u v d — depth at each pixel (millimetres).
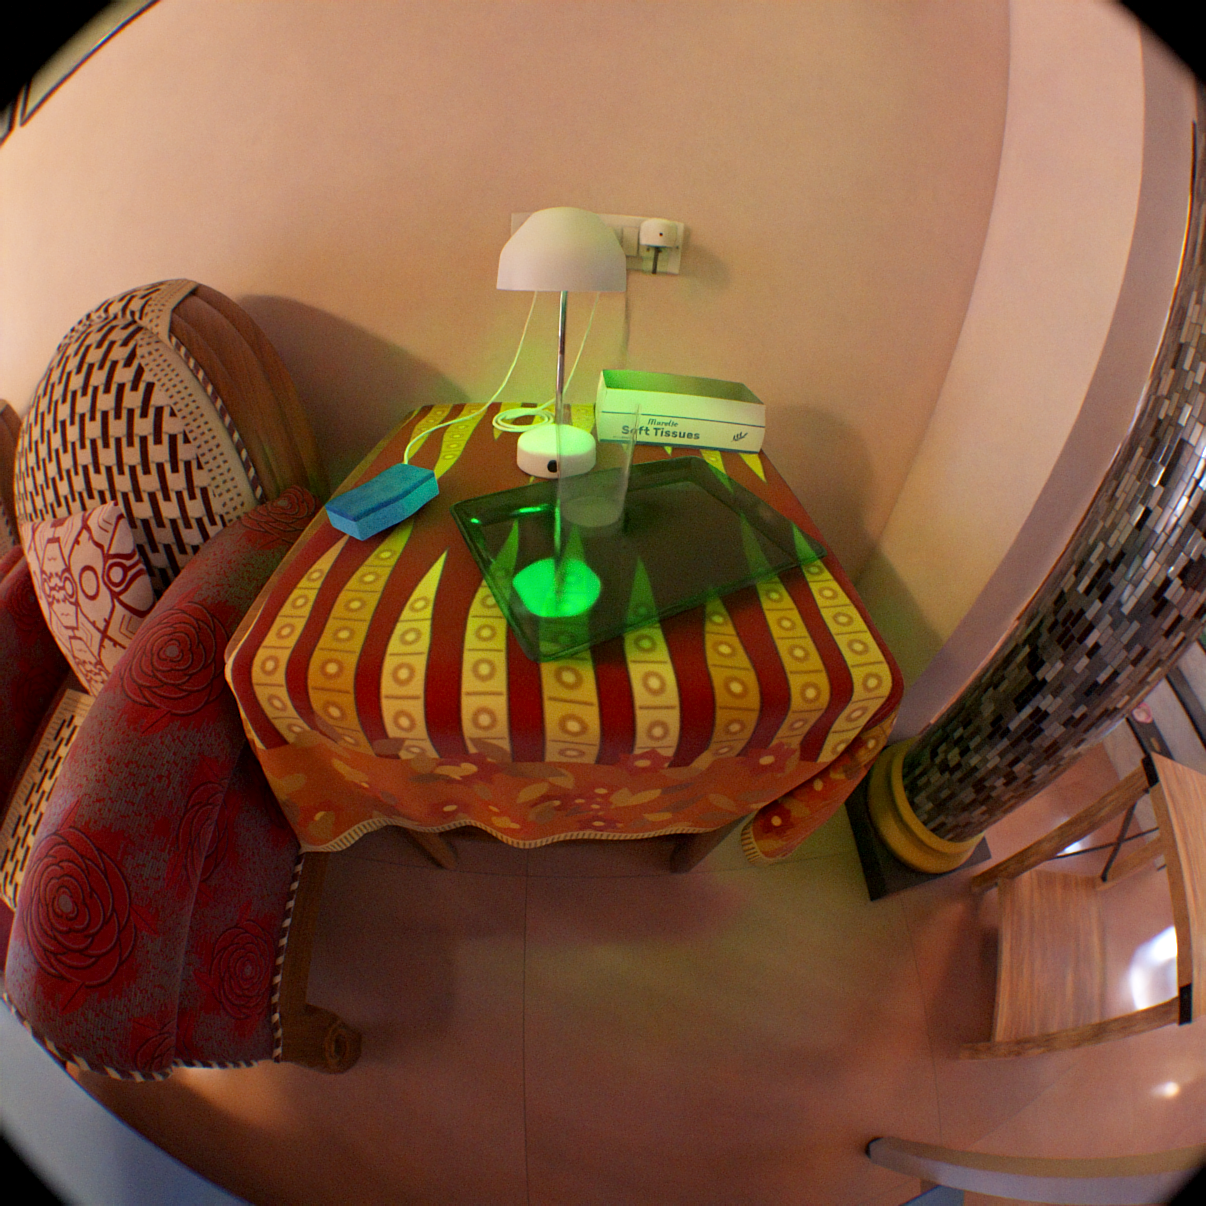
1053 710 447
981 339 541
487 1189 324
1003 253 416
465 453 524
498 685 285
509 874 771
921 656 801
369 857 747
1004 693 539
